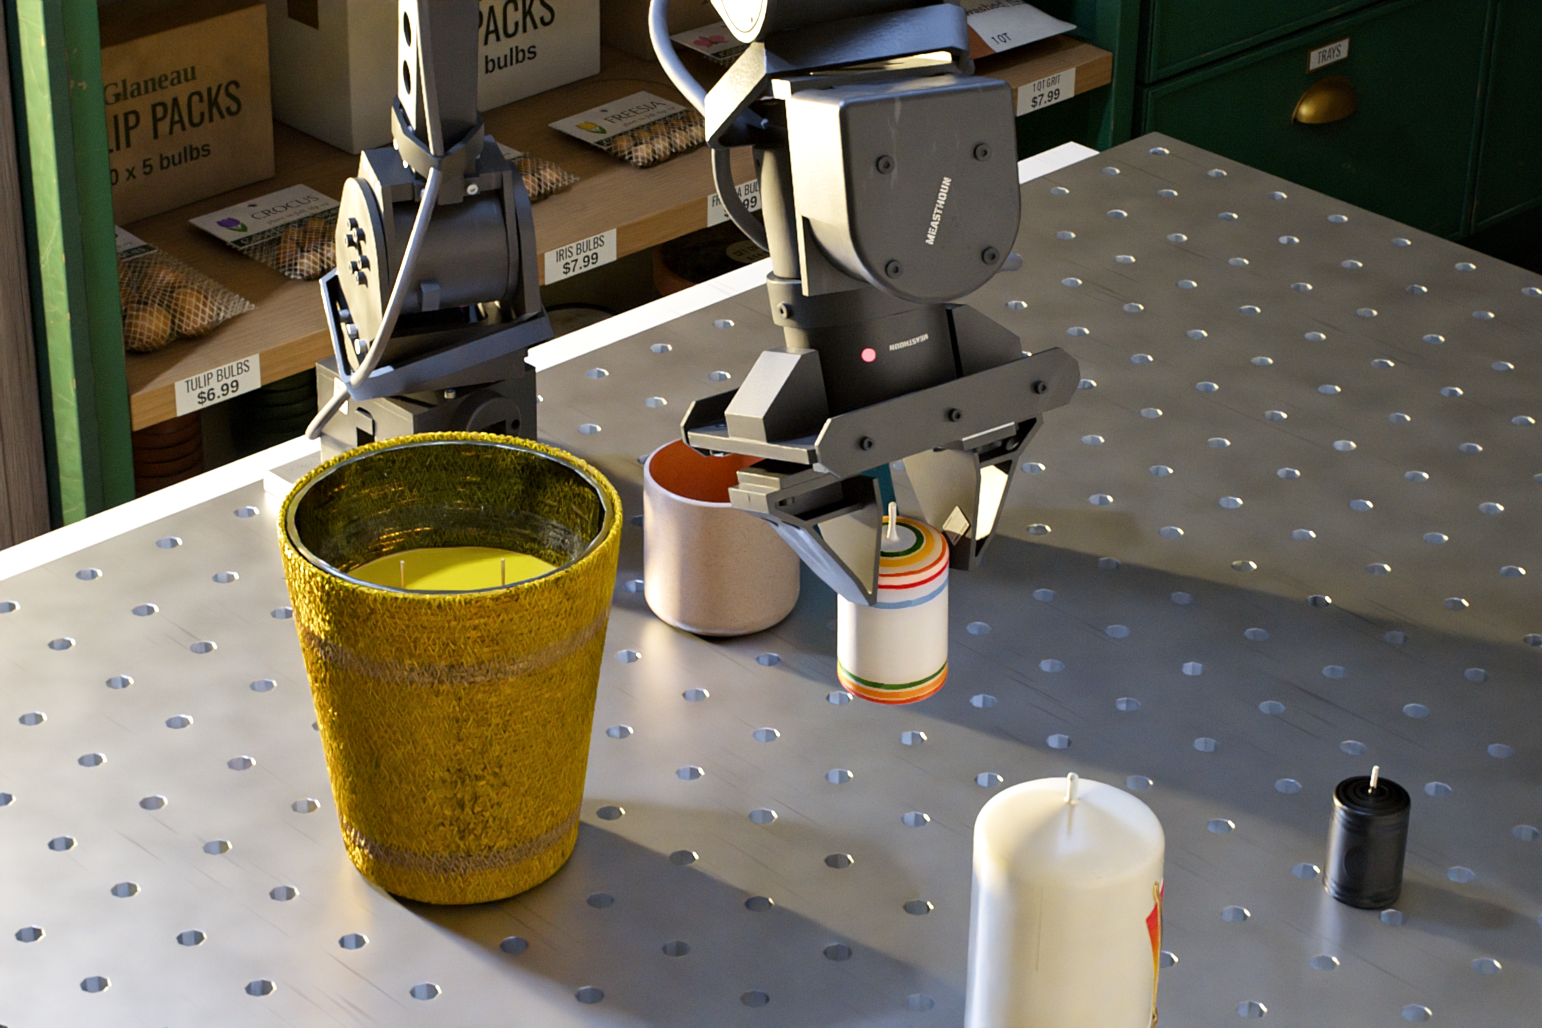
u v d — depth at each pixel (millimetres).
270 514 1874
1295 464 1946
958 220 1136
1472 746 1690
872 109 1120
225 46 3011
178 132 3008
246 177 3079
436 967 1516
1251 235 2223
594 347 2069
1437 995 1511
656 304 2123
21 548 1843
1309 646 1771
